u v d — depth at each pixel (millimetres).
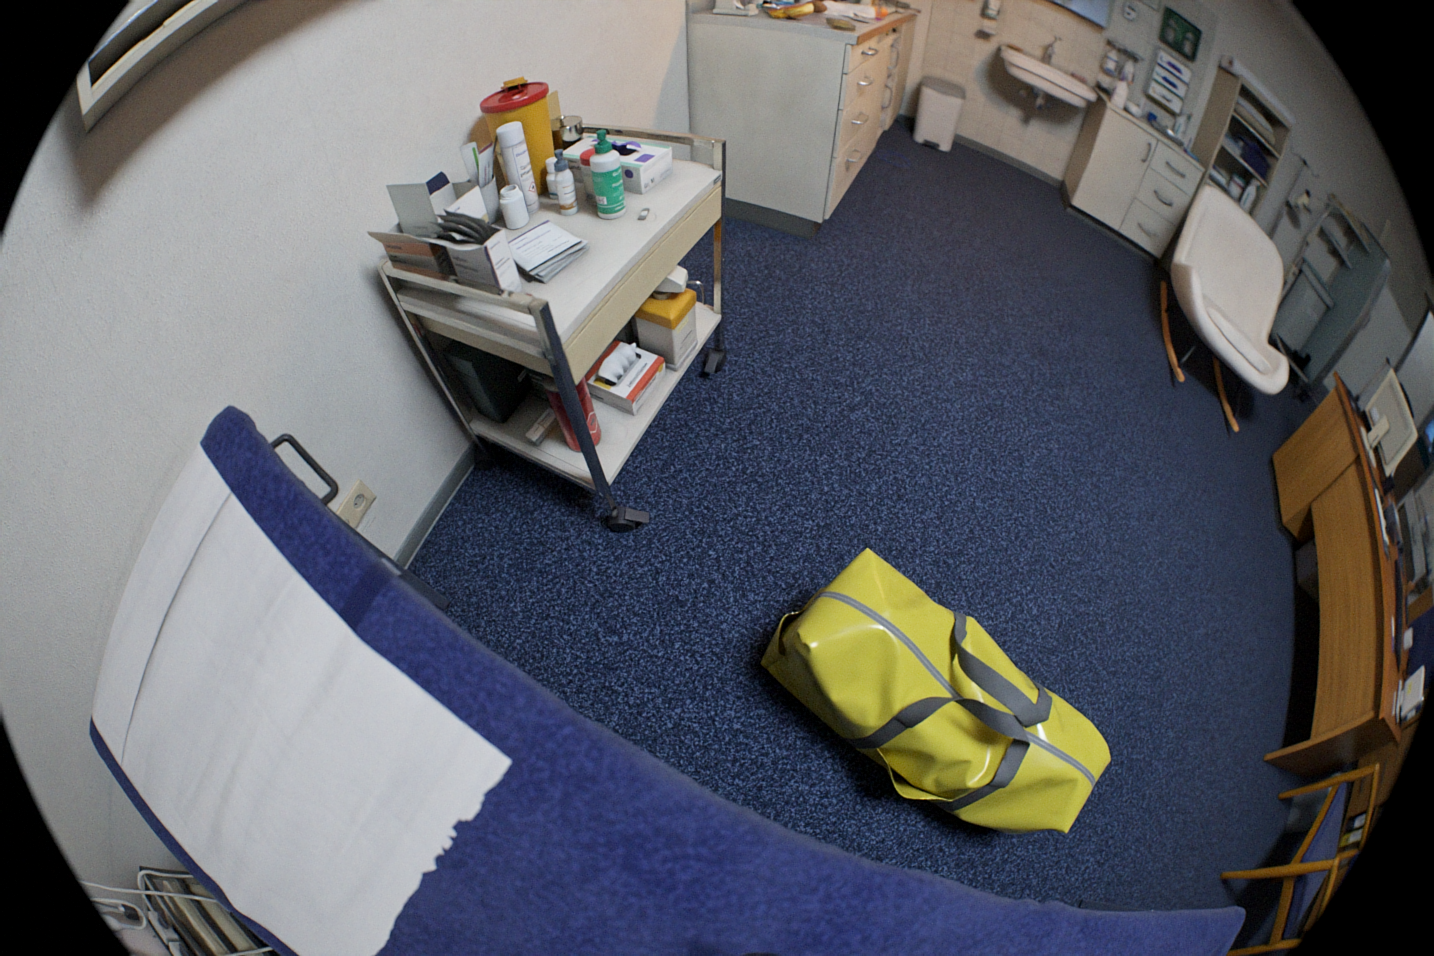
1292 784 599
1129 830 802
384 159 697
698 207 978
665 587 1232
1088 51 1502
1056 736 716
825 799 977
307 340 729
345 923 315
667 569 1254
